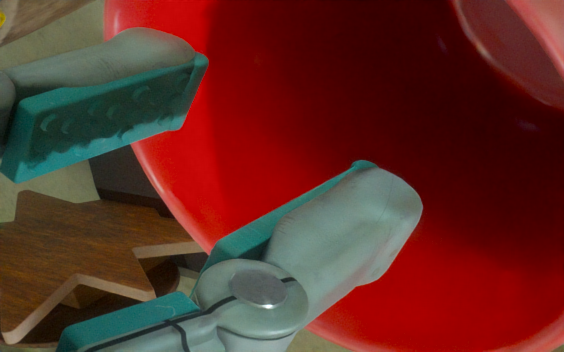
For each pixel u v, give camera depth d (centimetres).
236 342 12.8
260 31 24.2
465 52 27.6
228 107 24.1
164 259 39.9
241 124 24.3
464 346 20.5
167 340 12.2
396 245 15.7
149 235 36.9
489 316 21.0
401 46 26.8
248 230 14.1
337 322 22.4
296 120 25.0
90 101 15.6
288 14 24.5
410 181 25.3
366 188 15.4
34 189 47.5
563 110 26.9
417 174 25.5
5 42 30.1
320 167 24.9
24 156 15.3
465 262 23.1
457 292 22.3
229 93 24.1
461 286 22.4
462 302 21.9
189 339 12.5
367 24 26.2
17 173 15.5
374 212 15.2
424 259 23.5
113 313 12.2
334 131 25.4
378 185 15.6
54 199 41.9
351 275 14.7
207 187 23.7
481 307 21.4
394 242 15.5
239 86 24.2
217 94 23.9
